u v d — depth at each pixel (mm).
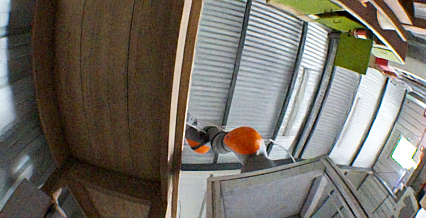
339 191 323
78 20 399
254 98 2569
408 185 1302
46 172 516
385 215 1894
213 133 1068
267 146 3107
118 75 491
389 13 270
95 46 446
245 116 2695
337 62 1369
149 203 588
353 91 2638
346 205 276
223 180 451
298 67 2389
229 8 1918
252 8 1965
